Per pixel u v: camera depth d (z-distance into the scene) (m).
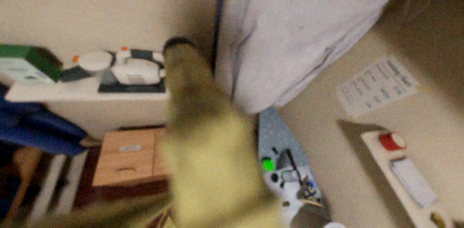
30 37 0.455
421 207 0.461
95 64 0.457
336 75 0.852
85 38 0.489
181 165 0.097
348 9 0.382
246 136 0.116
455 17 0.464
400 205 0.609
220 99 0.133
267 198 0.088
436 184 0.515
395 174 0.514
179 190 0.093
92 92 0.529
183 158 0.097
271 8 0.351
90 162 1.315
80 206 1.161
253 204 0.081
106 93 0.541
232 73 0.525
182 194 0.090
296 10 0.371
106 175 0.835
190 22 0.507
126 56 0.470
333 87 0.873
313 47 0.509
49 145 0.792
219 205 0.080
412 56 0.557
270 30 0.390
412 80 0.559
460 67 0.459
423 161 0.542
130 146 0.941
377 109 0.670
